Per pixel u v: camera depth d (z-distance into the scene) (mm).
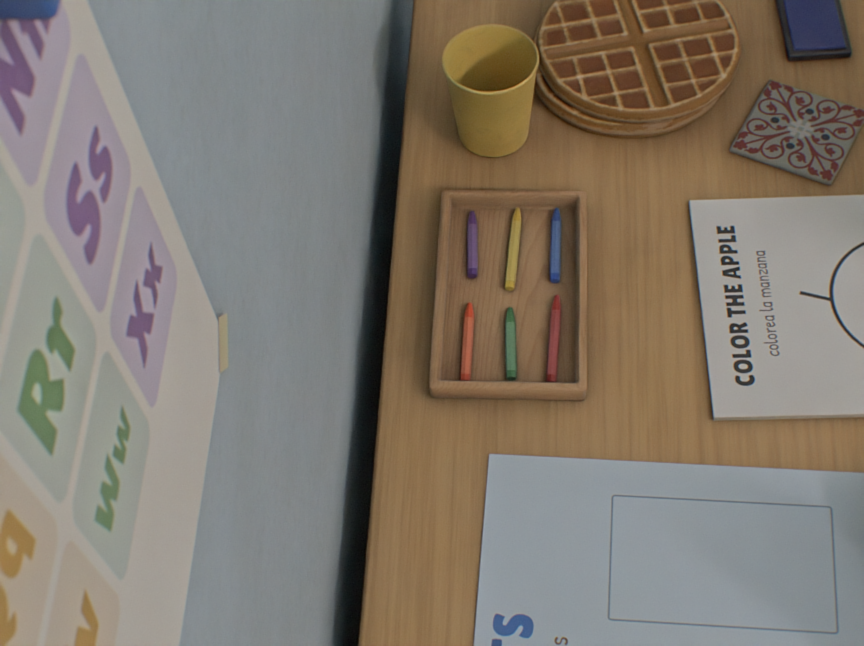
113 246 509
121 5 520
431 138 1276
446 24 1344
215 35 665
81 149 472
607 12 1291
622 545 1067
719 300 1166
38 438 437
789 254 1185
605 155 1255
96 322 491
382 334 1358
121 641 527
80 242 473
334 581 1074
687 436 1112
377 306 1314
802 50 1291
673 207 1223
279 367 839
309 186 932
